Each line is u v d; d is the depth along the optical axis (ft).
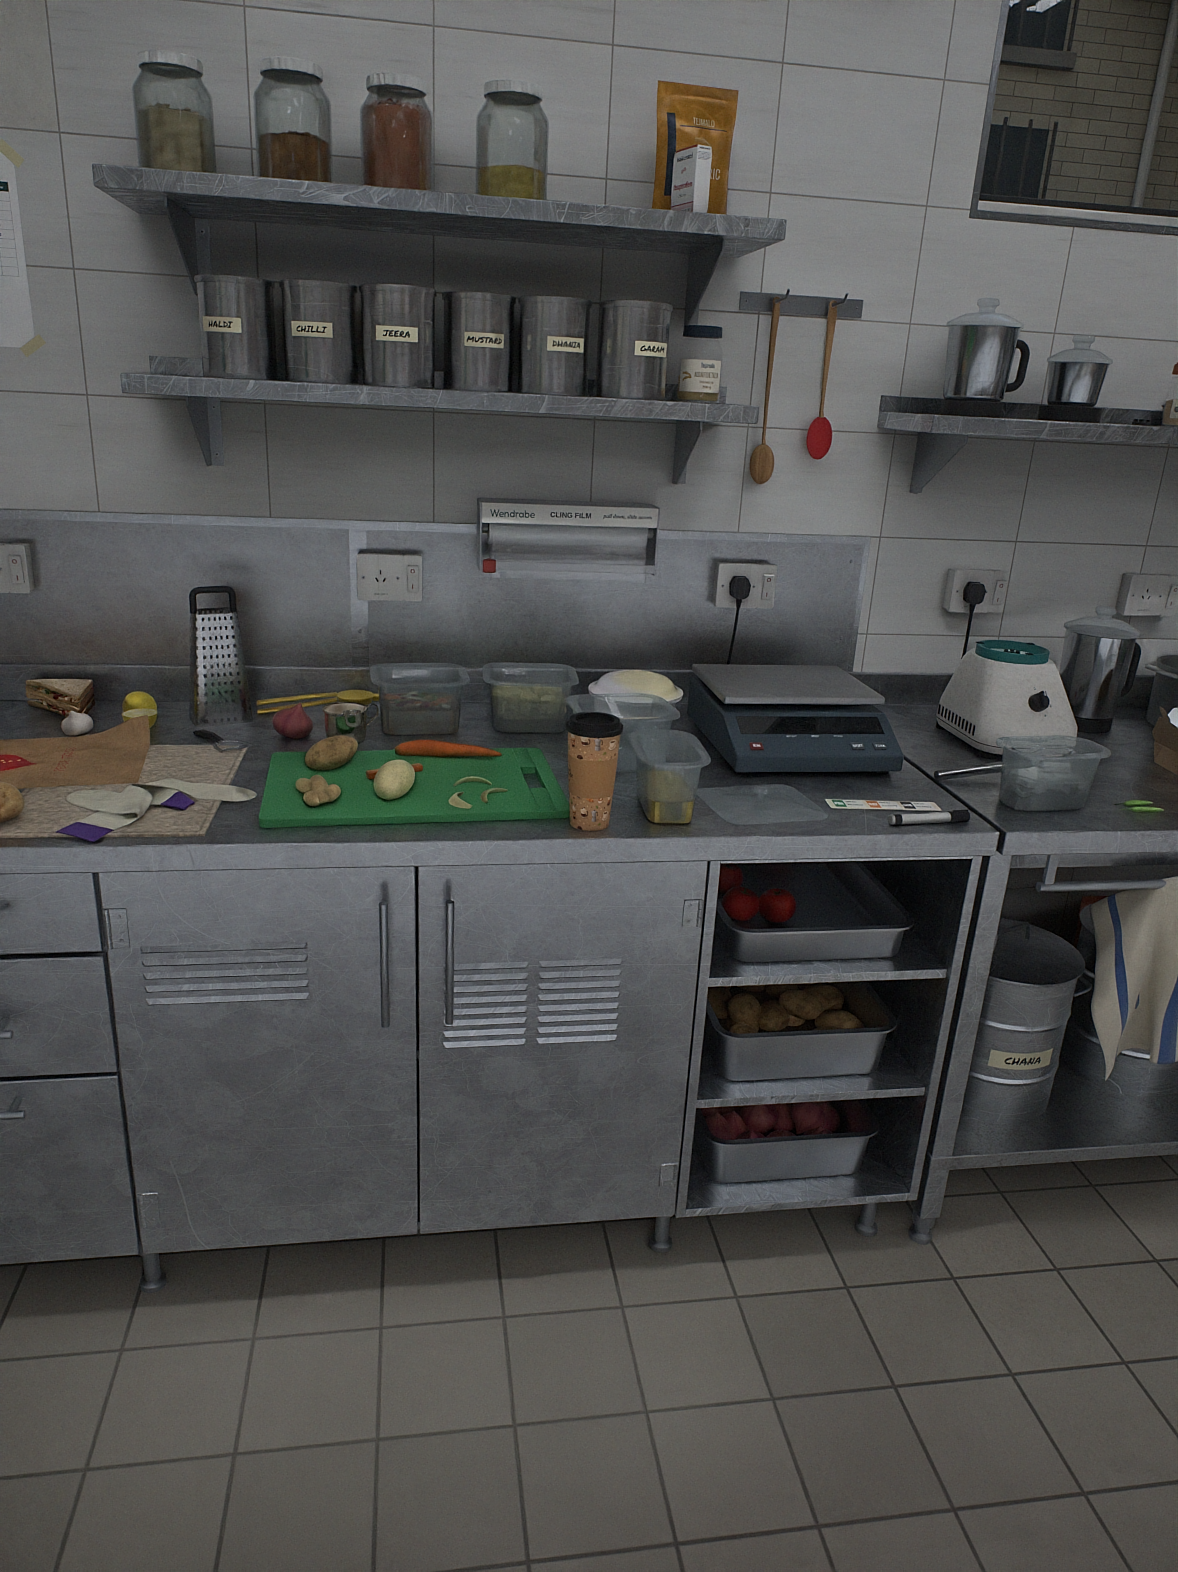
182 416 6.270
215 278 5.594
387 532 6.672
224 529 6.520
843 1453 5.181
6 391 6.088
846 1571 4.657
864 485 7.032
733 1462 5.109
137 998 5.060
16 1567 4.505
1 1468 4.905
